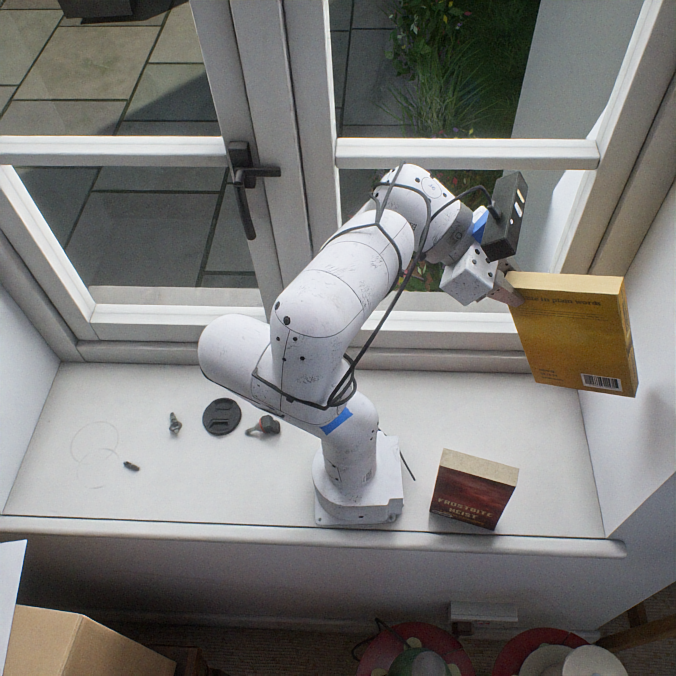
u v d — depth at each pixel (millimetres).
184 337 1115
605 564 1072
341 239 599
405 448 1050
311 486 1015
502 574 1160
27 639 847
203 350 630
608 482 950
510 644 1371
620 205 796
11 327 1022
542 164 762
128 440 1075
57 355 1160
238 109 714
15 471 1042
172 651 1297
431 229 679
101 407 1115
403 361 1119
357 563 1147
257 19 612
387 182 667
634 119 699
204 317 1090
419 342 1091
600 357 772
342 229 623
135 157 785
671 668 1613
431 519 977
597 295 680
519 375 1127
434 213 652
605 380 808
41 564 1277
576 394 1101
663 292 777
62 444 1074
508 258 749
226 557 1159
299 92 692
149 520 992
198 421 1092
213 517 990
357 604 1446
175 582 1352
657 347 790
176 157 782
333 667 1639
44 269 973
